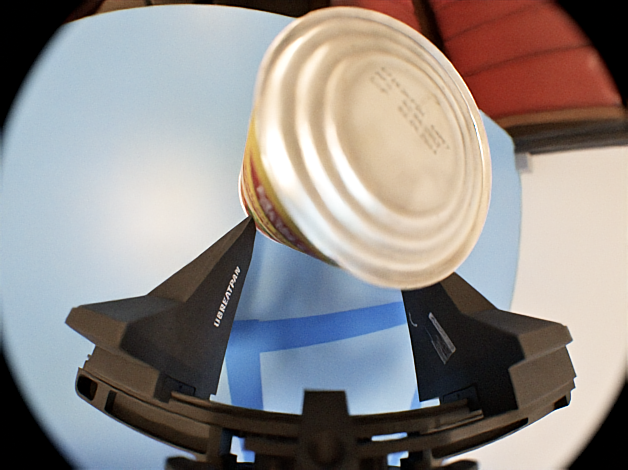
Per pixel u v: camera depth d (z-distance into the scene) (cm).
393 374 18.9
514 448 20.2
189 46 10.0
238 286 9.2
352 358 16.8
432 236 5.2
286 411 14.9
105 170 9.1
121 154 9.5
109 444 8.6
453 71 5.3
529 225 27.5
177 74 10.1
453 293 6.3
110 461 8.2
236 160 12.4
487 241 23.7
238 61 11.5
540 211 25.4
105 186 9.3
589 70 16.3
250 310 13.4
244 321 13.2
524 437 19.5
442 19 48.8
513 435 21.7
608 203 14.0
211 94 11.2
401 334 18.7
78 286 8.7
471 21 40.4
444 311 6.5
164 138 10.5
